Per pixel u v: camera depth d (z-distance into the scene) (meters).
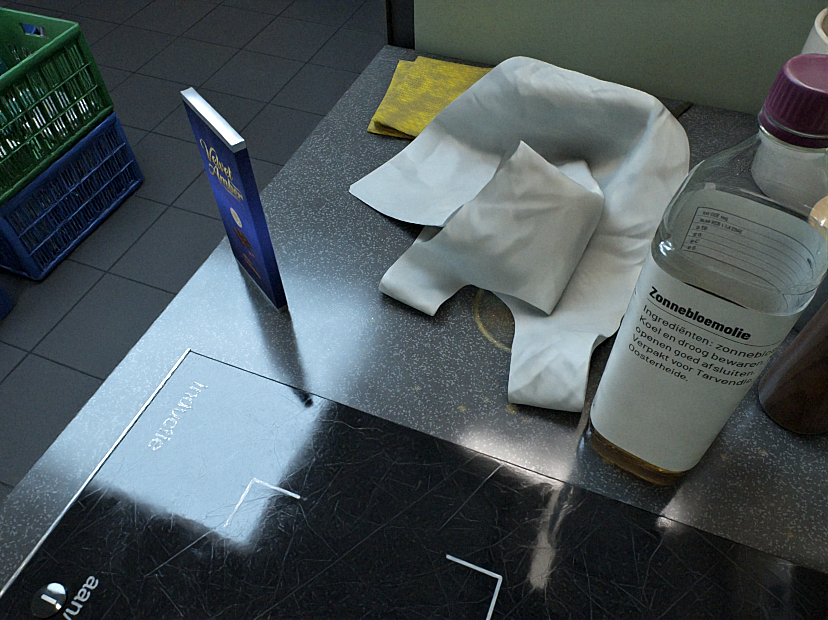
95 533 0.419
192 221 1.961
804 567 0.397
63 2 2.910
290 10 2.821
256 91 2.414
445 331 0.527
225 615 0.385
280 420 0.470
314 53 2.583
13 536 0.425
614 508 0.423
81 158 1.824
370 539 0.413
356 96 0.749
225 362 0.511
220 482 0.440
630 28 0.697
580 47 0.732
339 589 0.394
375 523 0.419
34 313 1.738
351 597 0.390
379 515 0.423
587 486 0.439
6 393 1.576
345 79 2.456
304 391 0.485
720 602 0.385
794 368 0.435
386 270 0.572
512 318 0.534
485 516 0.421
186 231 1.933
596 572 0.397
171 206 2.009
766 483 0.438
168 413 0.475
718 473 0.444
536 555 0.404
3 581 0.406
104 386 0.499
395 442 0.456
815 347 0.414
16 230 1.684
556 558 0.403
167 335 0.529
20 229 1.752
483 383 0.494
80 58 1.778
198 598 0.392
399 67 0.773
